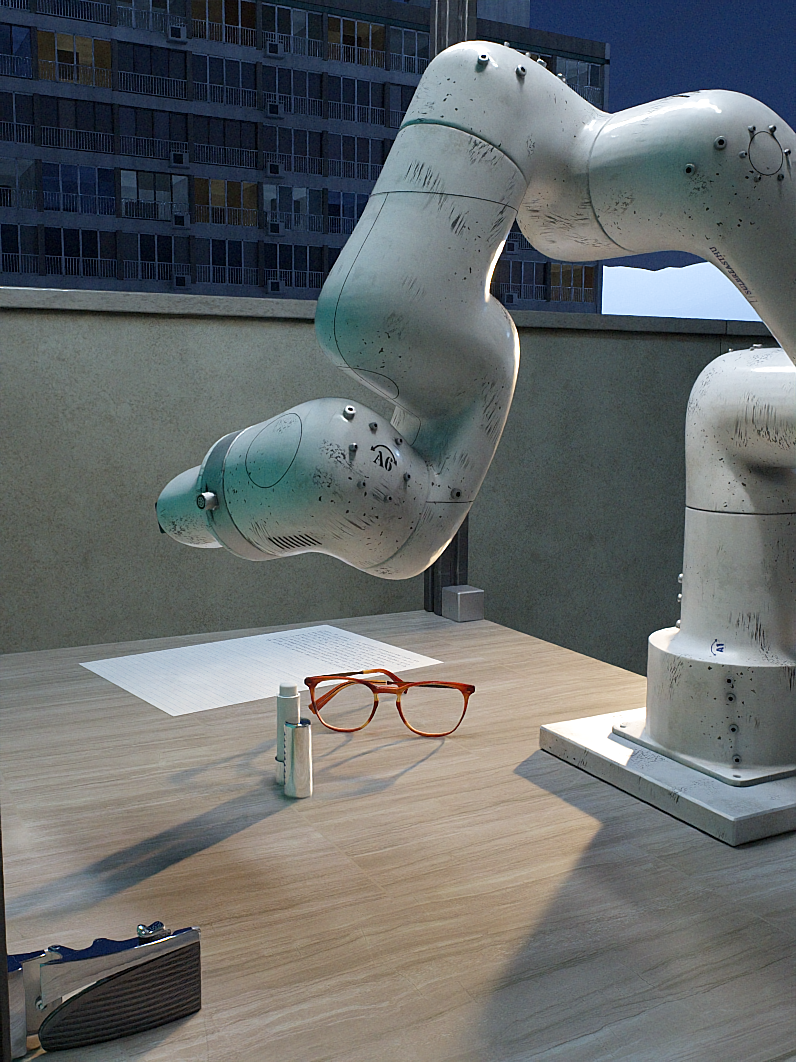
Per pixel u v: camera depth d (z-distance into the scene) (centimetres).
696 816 66.6
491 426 59.0
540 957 51.6
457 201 55.4
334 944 52.7
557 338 196.5
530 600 200.8
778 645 72.3
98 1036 44.6
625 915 55.8
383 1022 46.3
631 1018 46.7
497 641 115.6
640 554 212.3
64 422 156.8
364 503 53.8
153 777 75.0
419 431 61.0
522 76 56.5
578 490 203.1
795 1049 44.6
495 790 73.0
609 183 57.3
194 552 168.6
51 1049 44.1
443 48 120.1
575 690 97.1
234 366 168.0
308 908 56.3
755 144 52.8
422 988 48.9
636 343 205.4
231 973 50.1
